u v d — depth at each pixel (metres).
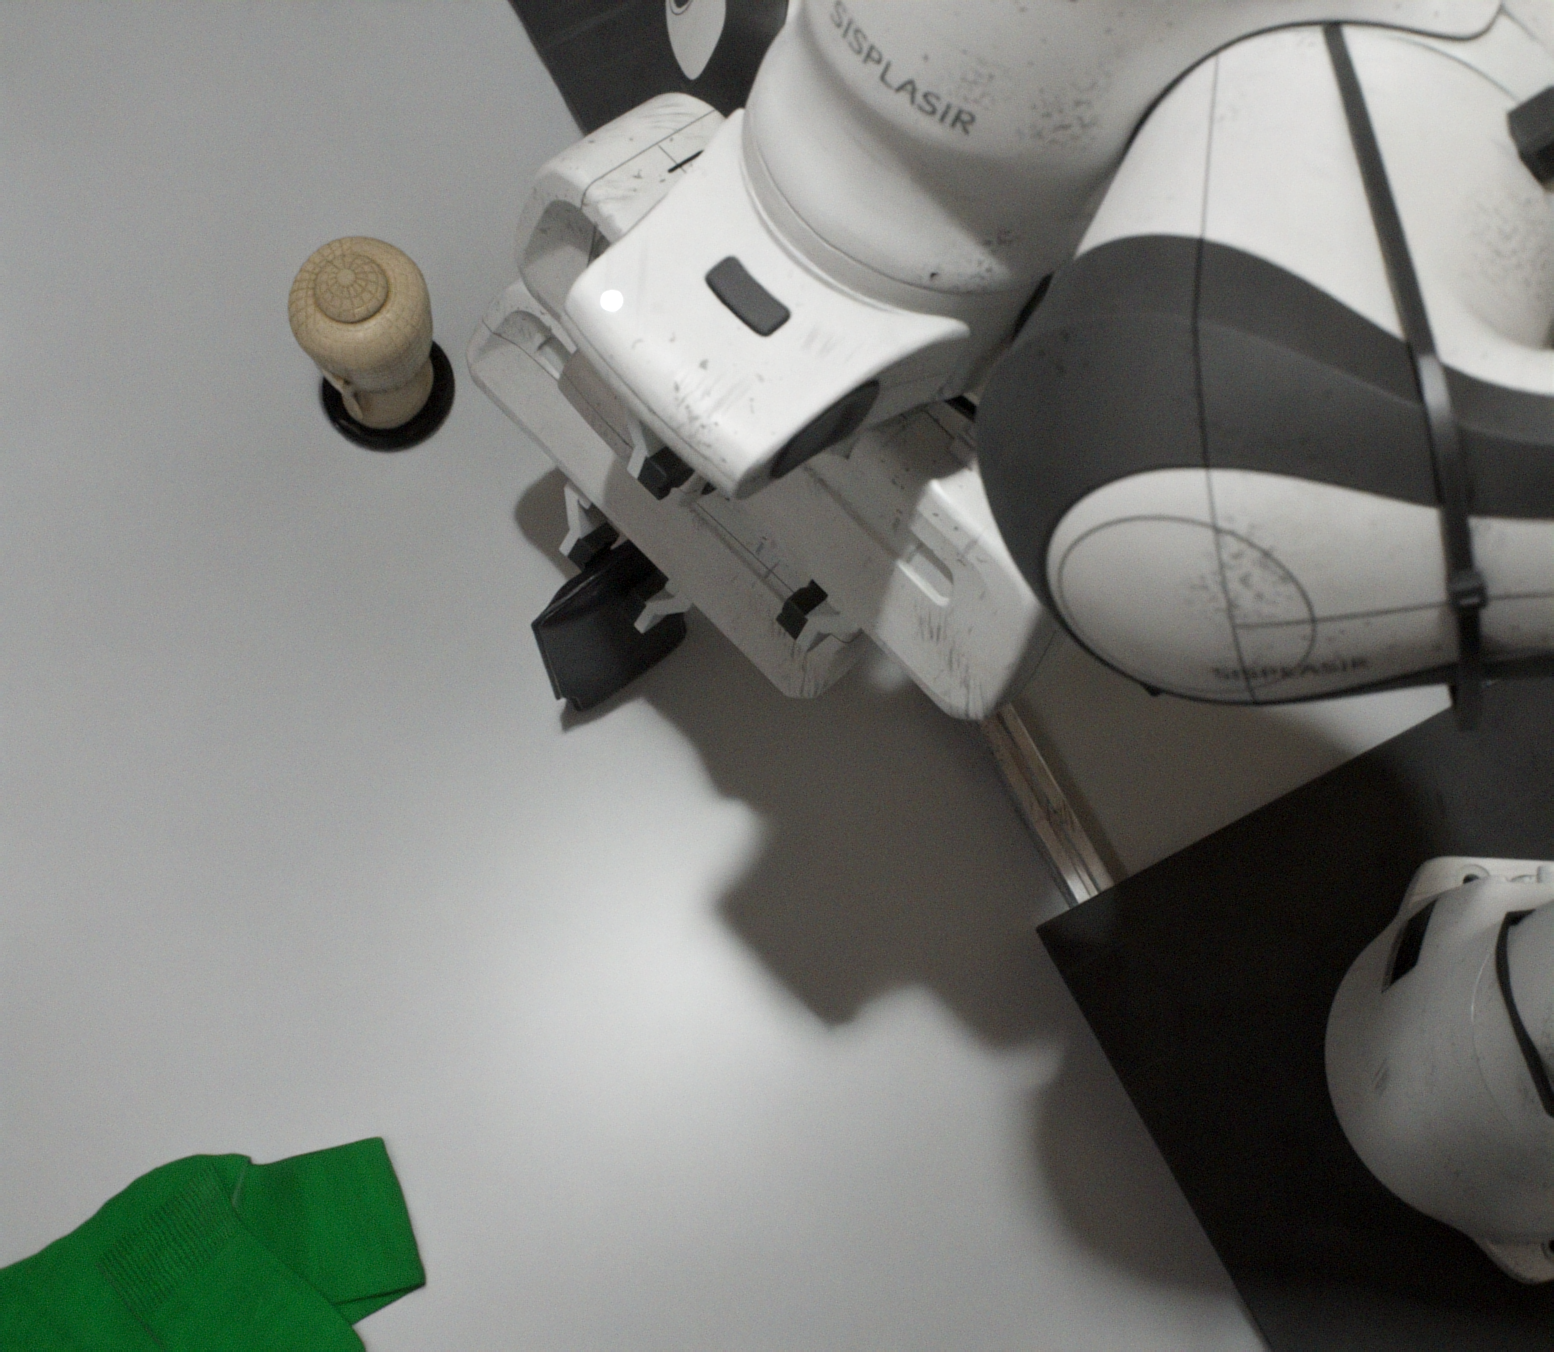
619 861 0.950
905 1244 0.907
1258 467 0.348
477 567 0.986
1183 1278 0.903
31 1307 0.896
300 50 1.058
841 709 0.969
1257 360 0.345
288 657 0.975
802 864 0.950
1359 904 0.920
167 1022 0.930
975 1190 0.913
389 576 0.985
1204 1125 0.895
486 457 1.001
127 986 0.934
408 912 0.944
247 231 1.031
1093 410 0.361
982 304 0.470
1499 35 0.396
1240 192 0.372
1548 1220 0.810
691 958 0.939
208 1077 0.924
